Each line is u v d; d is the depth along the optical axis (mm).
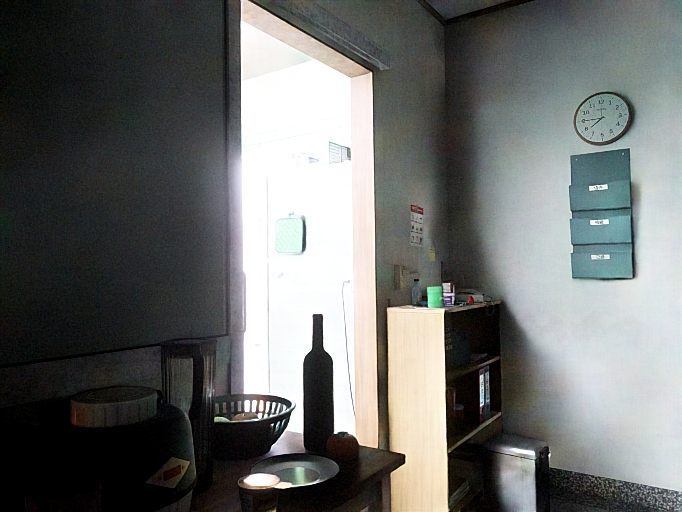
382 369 2448
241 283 1655
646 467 2531
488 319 2936
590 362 2676
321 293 2748
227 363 1614
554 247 2784
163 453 760
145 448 741
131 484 723
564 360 2746
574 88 2743
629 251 2532
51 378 1170
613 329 2621
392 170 2582
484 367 2734
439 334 2301
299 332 2825
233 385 1615
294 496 974
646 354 2539
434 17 3047
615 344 2615
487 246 2985
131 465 726
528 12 2881
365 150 2458
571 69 2753
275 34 2041
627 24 2611
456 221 3092
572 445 2717
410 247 2715
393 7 2640
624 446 2584
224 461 1161
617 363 2608
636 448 2556
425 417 2331
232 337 1617
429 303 2377
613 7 2647
